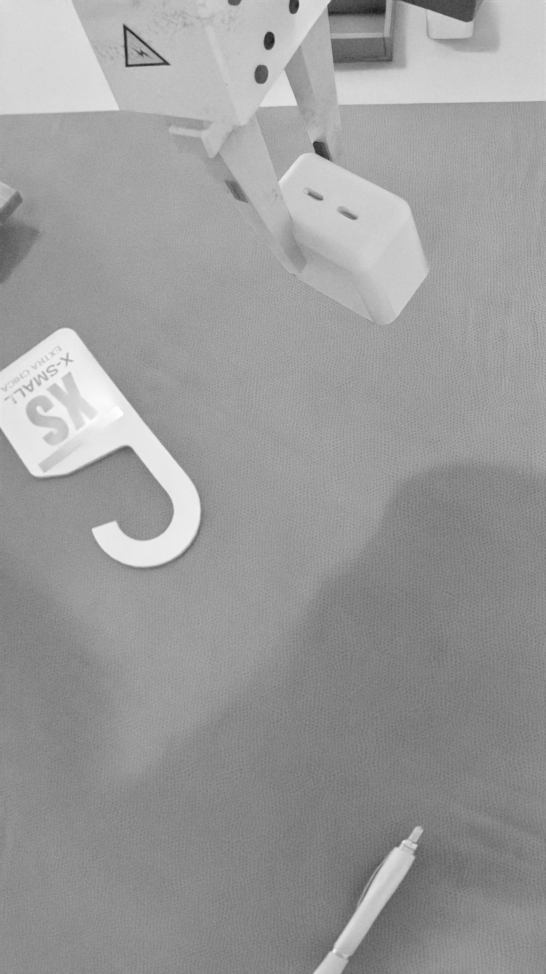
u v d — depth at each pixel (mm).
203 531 511
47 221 638
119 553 493
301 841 405
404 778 433
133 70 296
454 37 771
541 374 590
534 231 657
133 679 451
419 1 283
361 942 372
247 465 539
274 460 543
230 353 585
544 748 448
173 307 603
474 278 631
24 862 372
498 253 645
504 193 676
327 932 374
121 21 281
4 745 414
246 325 599
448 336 603
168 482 524
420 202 667
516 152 700
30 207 644
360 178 397
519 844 413
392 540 518
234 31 287
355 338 598
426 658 476
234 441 548
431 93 734
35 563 485
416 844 403
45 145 681
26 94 714
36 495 512
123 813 402
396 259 396
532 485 544
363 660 473
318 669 467
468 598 499
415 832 407
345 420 563
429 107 723
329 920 379
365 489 536
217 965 354
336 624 484
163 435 546
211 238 639
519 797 430
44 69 732
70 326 587
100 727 431
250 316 603
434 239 649
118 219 643
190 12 271
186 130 312
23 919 350
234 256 631
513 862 407
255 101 304
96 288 607
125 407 552
